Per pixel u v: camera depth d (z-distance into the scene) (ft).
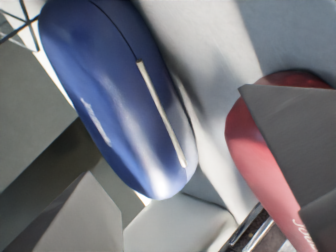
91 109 1.245
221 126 1.268
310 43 0.899
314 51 0.907
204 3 0.996
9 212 6.256
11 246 0.308
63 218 0.320
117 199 5.622
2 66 5.214
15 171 5.472
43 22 1.116
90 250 0.330
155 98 1.202
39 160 6.718
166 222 1.634
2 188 5.422
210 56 1.102
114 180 5.848
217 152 1.369
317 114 0.243
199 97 1.239
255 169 0.968
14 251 0.298
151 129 1.235
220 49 1.065
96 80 1.129
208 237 1.543
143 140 1.244
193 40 1.099
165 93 1.225
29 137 5.498
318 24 0.858
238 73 1.083
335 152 0.204
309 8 0.847
